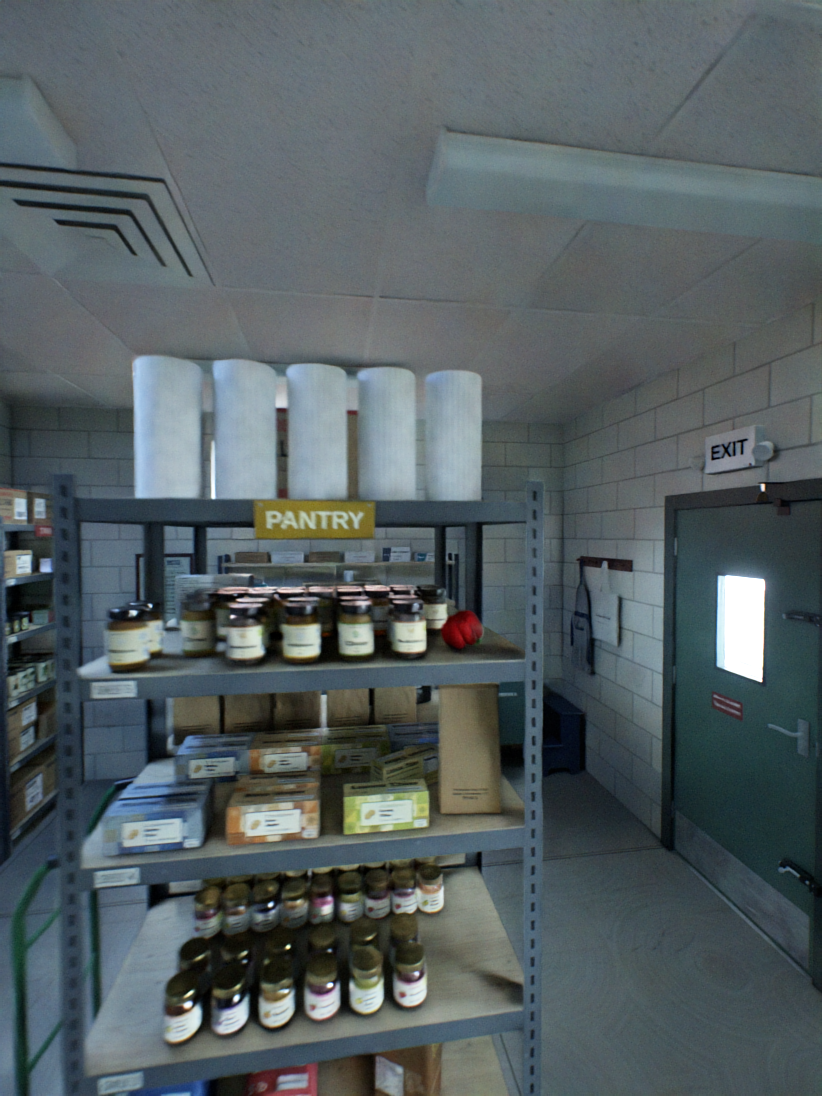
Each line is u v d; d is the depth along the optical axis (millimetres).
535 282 1901
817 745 2033
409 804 998
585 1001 1990
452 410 1052
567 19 928
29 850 2948
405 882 1253
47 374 2956
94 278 1841
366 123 1162
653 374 2997
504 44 975
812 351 2059
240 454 988
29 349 2573
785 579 2193
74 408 3704
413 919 1133
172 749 1372
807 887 2099
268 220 1521
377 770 1119
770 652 2270
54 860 1121
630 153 1257
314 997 984
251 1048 941
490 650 1082
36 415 3666
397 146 1230
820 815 2022
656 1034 1858
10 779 3075
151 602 1021
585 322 2258
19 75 1040
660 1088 1677
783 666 2205
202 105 1113
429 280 1883
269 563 3670
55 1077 1715
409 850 972
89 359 2721
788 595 2179
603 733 3674
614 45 978
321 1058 956
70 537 865
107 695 881
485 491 4194
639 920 2406
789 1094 1659
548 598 4303
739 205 1337
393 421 1033
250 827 951
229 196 1413
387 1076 1156
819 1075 1717
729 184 1282
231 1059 930
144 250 1643
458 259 1740
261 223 1535
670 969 2135
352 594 1212
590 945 2261
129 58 1004
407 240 1626
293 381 1021
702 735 2693
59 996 2015
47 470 3686
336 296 1994
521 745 4298
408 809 997
